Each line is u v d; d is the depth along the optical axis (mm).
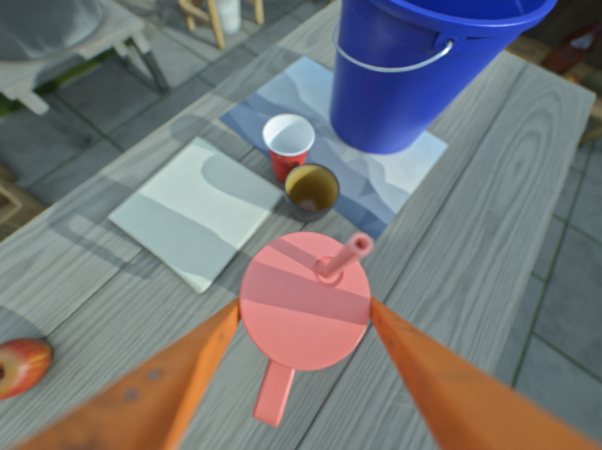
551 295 1173
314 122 496
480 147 498
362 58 314
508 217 437
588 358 1073
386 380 328
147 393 69
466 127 518
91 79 1538
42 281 351
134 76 1577
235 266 376
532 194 460
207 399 309
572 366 1055
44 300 341
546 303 1156
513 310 374
